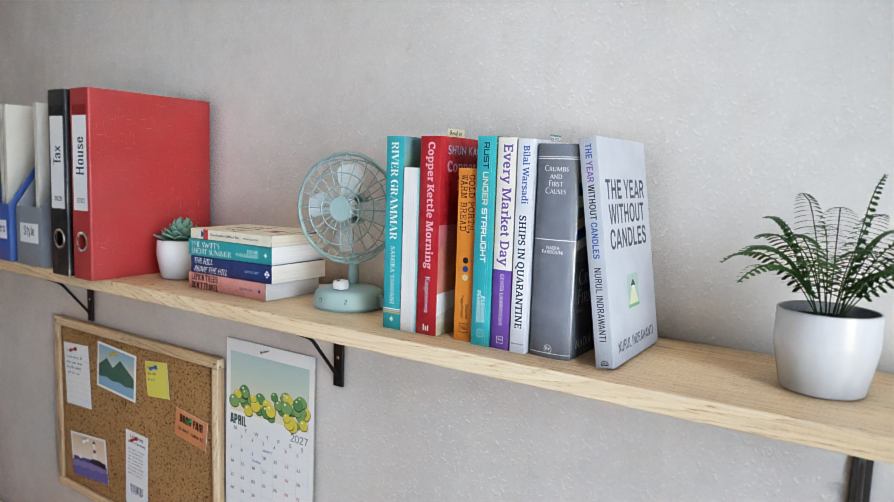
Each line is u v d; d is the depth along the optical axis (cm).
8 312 179.7
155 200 120.2
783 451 78.8
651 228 85.3
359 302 93.8
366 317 91.2
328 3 111.3
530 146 72.9
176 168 123.4
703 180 81.5
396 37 104.4
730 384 66.4
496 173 75.7
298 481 122.6
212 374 132.0
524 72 93.2
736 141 79.1
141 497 149.5
